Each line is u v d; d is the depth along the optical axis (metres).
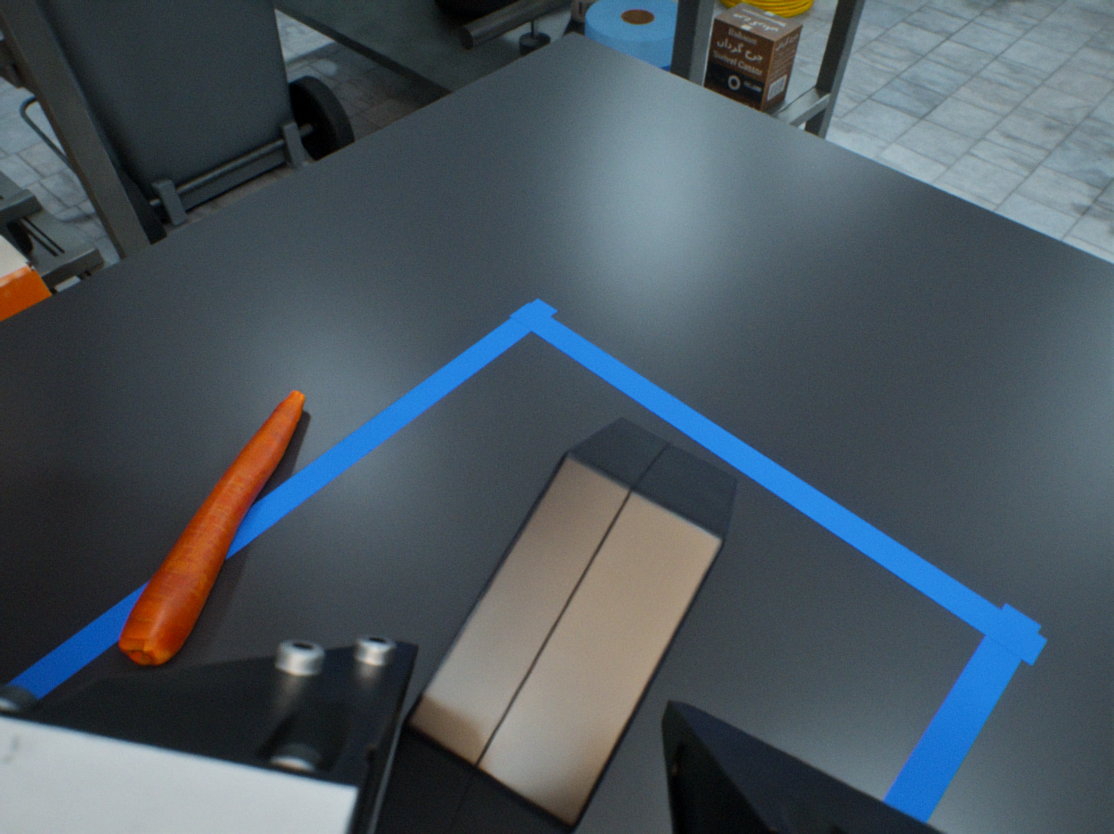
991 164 1.906
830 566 0.419
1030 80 2.156
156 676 0.092
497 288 0.553
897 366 0.509
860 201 0.618
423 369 0.505
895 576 0.415
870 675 0.382
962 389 0.497
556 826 0.108
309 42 2.271
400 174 0.638
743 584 0.412
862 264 0.571
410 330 0.527
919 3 2.446
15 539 0.426
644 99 0.712
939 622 0.399
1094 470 0.458
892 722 0.368
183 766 0.069
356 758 0.082
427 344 0.519
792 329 0.529
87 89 1.437
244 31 1.571
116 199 0.715
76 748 0.068
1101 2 2.456
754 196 0.622
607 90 0.721
